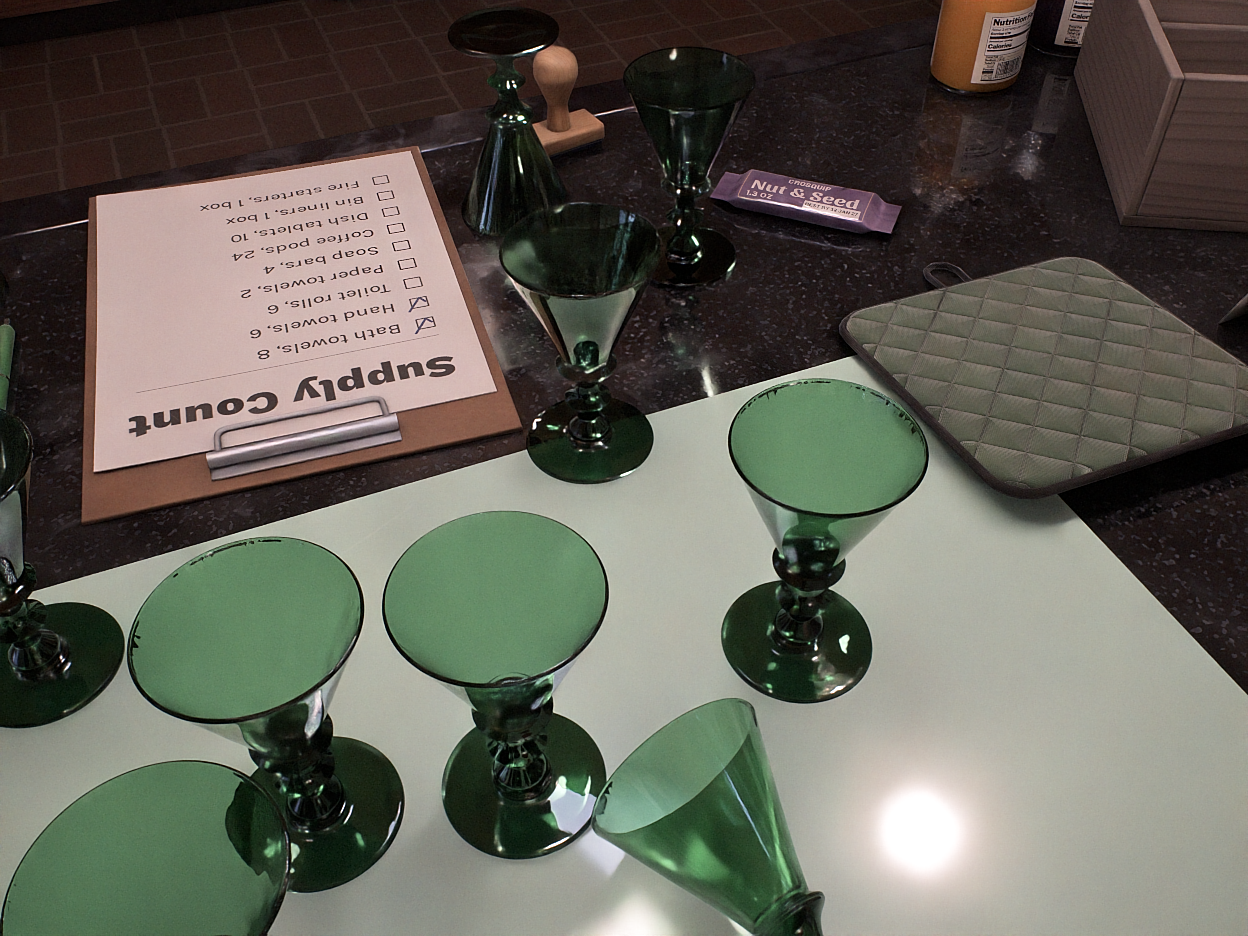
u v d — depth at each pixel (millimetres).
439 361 673
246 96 2858
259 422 633
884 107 893
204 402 648
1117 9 824
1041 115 882
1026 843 461
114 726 501
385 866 455
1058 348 654
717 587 554
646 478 606
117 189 815
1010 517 585
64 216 791
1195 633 537
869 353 664
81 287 733
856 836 463
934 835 463
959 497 595
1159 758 487
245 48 3044
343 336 690
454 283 727
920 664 522
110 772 485
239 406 646
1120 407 610
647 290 728
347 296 717
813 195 777
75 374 673
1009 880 450
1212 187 748
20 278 740
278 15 3186
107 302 715
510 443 630
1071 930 436
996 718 501
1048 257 750
